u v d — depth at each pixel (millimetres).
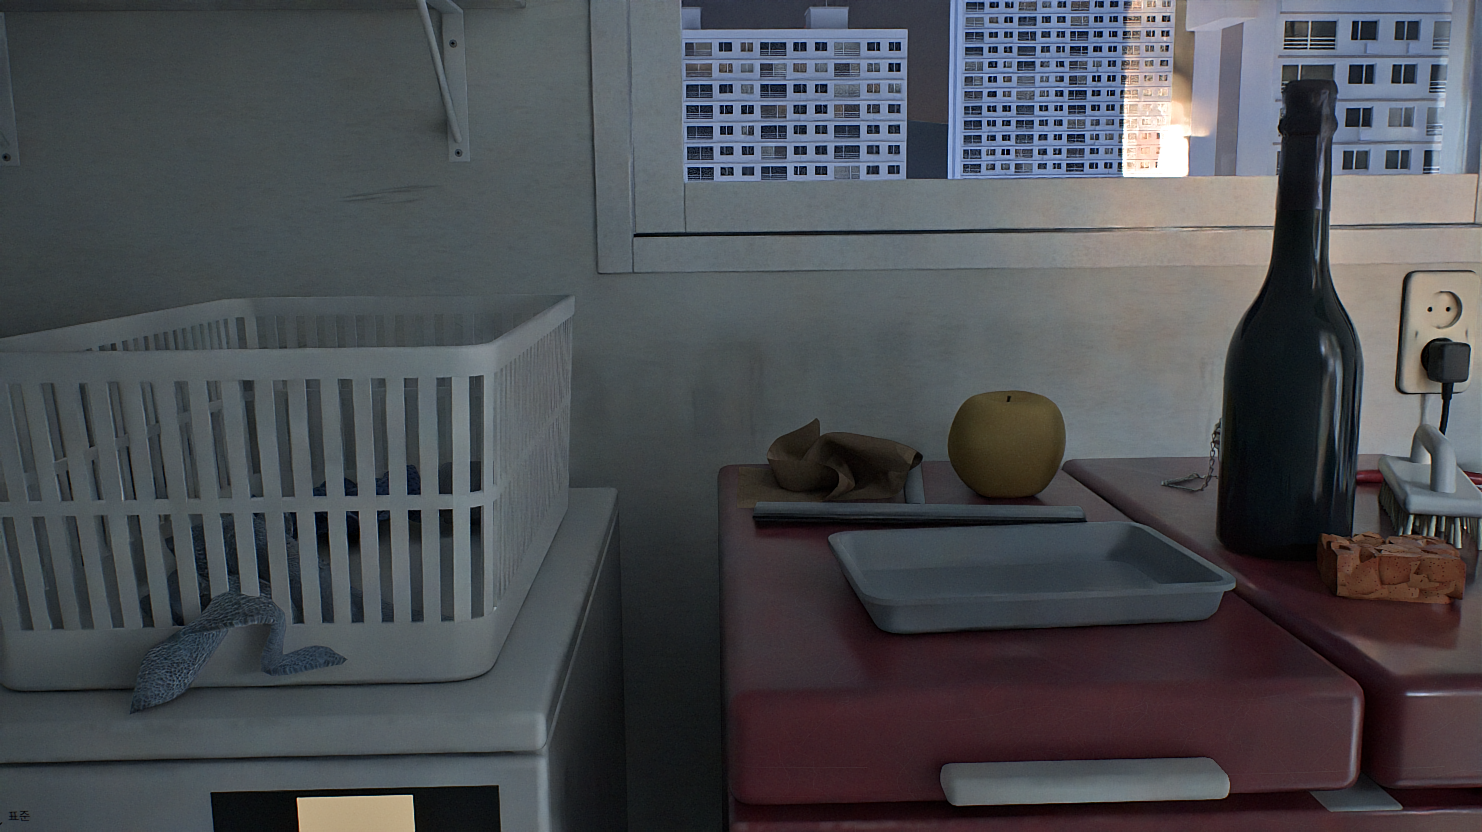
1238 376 842
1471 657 658
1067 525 839
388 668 684
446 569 904
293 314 1070
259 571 789
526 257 1221
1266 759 628
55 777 642
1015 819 635
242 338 1226
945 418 1261
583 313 1232
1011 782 602
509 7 1171
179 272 1213
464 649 685
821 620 729
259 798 646
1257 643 682
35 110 1184
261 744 644
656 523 1269
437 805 650
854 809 646
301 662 672
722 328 1239
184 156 1195
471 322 1077
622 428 1252
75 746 641
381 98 1192
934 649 679
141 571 870
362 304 1070
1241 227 1261
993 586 781
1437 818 641
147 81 1183
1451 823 642
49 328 1218
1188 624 715
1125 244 1233
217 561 667
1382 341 1261
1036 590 696
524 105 1197
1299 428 818
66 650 676
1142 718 622
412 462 1088
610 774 1046
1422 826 641
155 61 1180
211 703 666
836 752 620
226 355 642
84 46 1176
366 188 1205
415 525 1034
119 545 664
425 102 1194
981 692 623
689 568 1278
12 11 1163
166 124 1190
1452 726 628
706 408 1251
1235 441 849
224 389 647
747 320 1238
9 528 714
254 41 1180
